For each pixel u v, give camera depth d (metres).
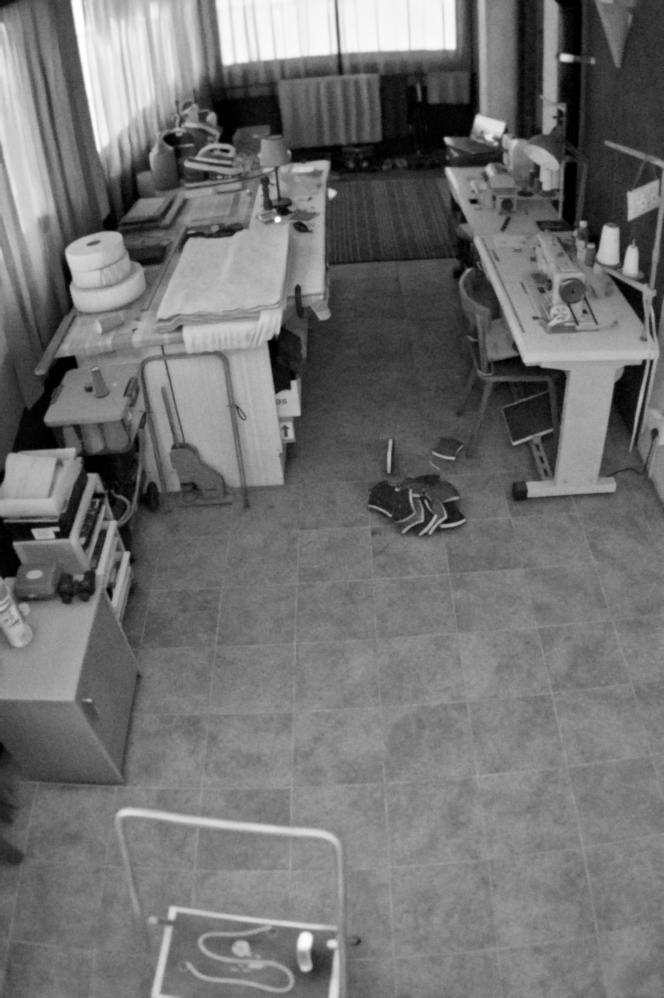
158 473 3.350
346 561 3.165
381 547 3.213
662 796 2.252
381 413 3.928
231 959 1.543
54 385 3.320
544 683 2.645
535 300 3.177
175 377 3.149
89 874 2.162
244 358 3.102
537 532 3.218
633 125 3.058
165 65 5.006
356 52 6.609
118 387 2.835
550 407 3.664
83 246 3.083
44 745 2.249
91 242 3.116
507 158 4.486
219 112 7.036
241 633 2.910
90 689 2.229
